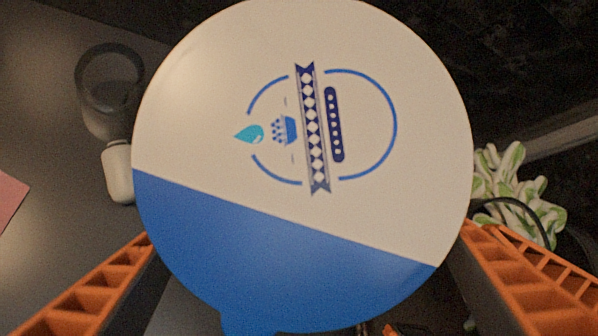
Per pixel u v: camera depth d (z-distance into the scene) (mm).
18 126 346
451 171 87
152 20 422
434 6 355
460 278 87
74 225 347
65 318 65
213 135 88
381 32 89
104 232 359
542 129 552
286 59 89
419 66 89
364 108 88
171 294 372
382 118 88
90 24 421
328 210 87
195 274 86
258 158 88
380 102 88
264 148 88
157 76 89
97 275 80
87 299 74
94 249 349
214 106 89
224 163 88
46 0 391
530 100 483
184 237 87
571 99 462
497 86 466
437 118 88
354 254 87
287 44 89
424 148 88
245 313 86
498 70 434
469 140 88
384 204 87
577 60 386
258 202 87
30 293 306
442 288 345
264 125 88
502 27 364
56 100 374
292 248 87
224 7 393
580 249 484
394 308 398
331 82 89
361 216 87
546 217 300
